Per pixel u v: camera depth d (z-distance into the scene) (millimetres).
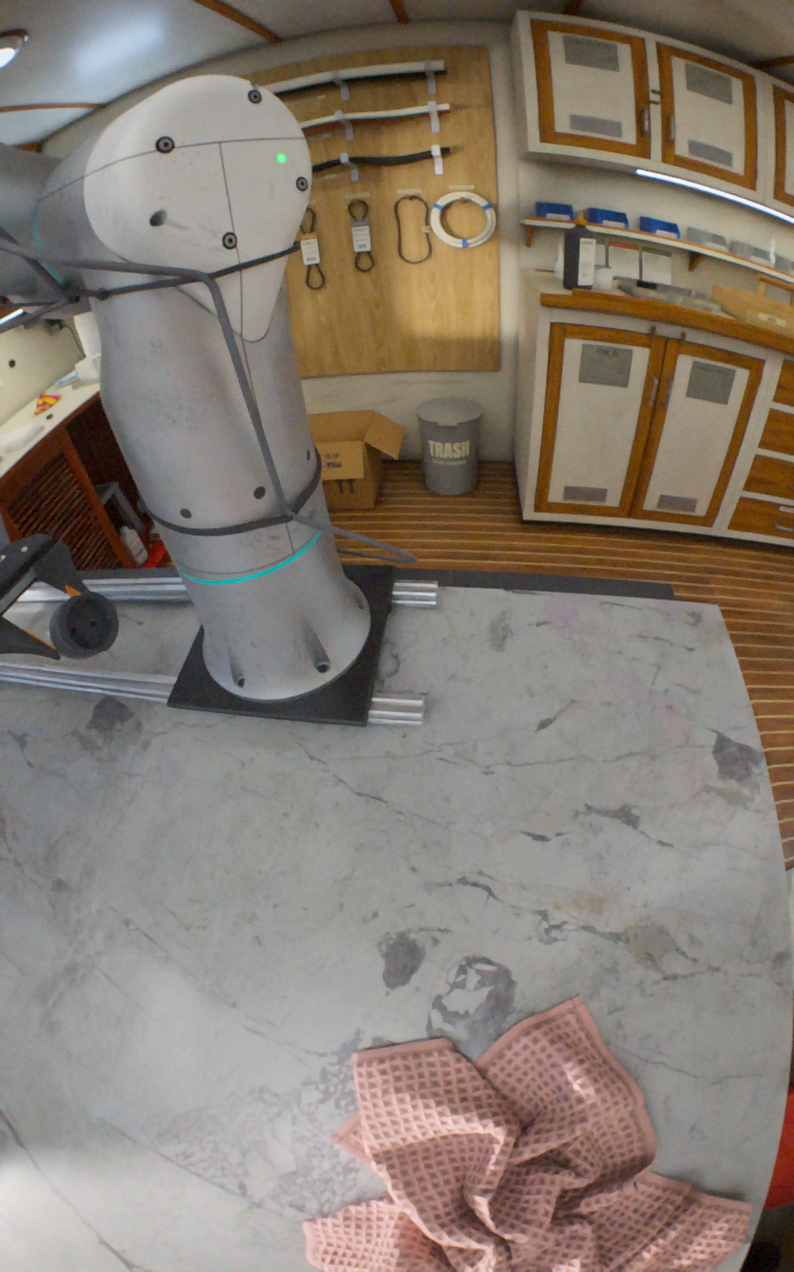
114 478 1868
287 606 345
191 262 153
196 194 129
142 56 473
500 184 1150
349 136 1021
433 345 1712
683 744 366
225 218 148
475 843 336
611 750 371
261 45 651
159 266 139
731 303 1051
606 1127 188
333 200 1243
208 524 275
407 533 1820
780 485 1388
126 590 517
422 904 311
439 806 357
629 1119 187
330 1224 150
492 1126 186
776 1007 216
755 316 983
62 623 302
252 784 378
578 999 254
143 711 431
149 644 485
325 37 647
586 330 1147
